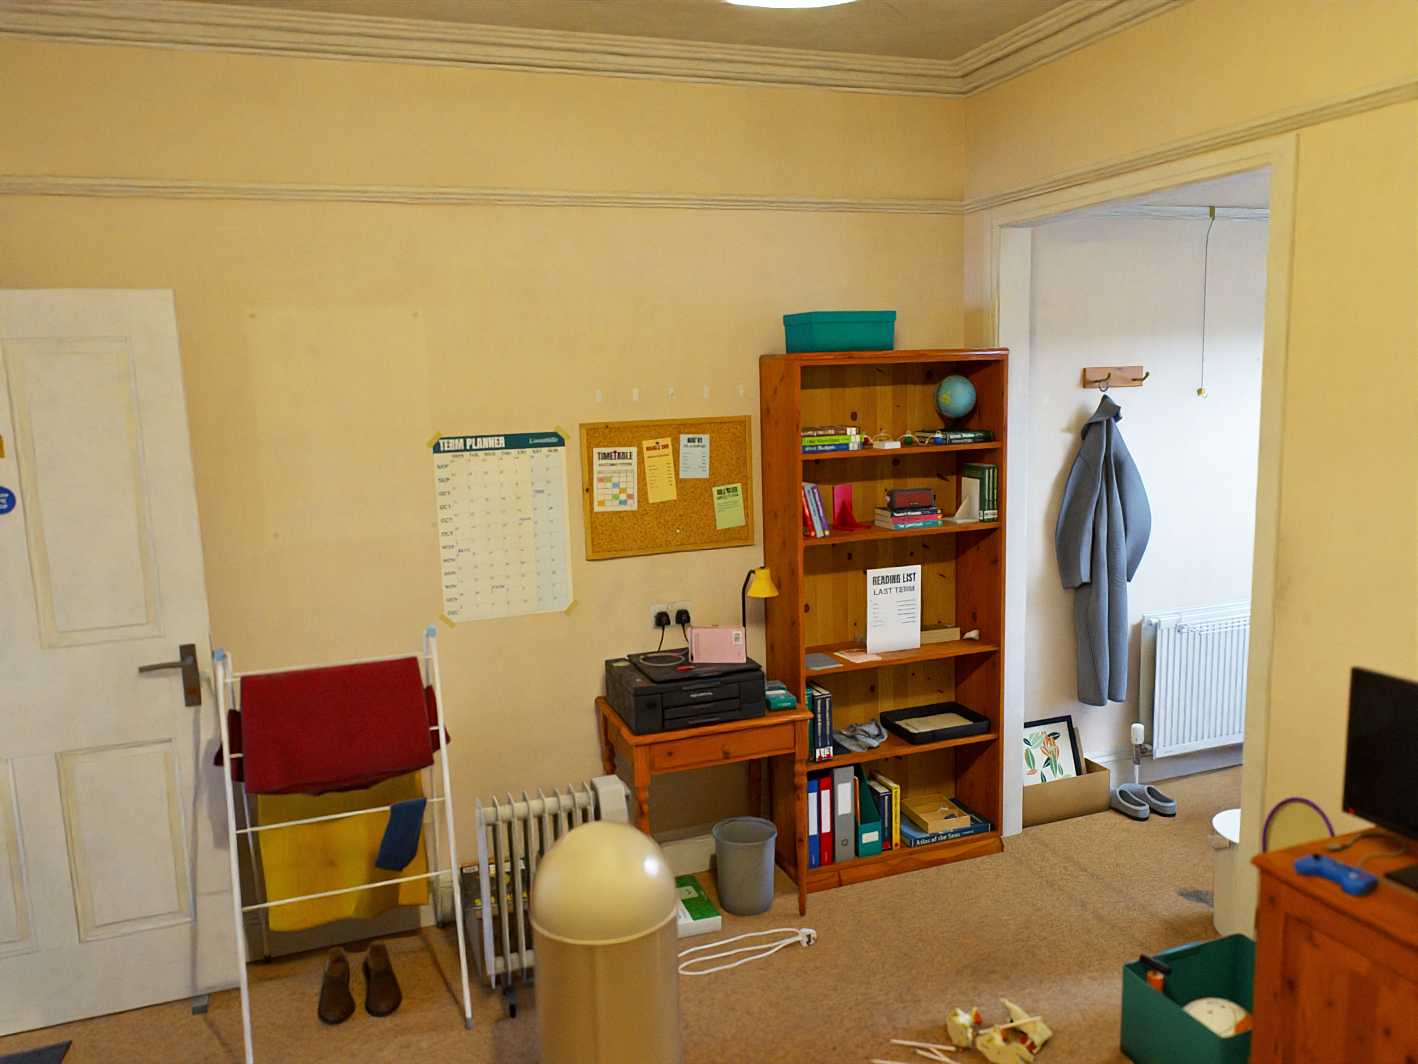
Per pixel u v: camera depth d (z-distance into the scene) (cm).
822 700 354.7
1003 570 370.6
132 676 293.0
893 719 394.5
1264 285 434.0
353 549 325.7
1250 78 263.6
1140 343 416.6
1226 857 320.3
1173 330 421.2
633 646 361.1
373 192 311.9
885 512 365.5
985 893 356.8
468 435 332.9
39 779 288.5
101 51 286.2
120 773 295.6
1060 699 426.5
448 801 297.4
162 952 305.3
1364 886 210.5
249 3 280.6
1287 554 264.7
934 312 383.6
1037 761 418.9
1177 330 421.9
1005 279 366.4
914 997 299.7
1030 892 356.5
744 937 334.1
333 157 309.2
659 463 354.0
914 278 379.0
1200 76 278.0
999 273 365.7
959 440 362.1
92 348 280.2
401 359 323.1
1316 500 255.6
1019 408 375.4
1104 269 406.2
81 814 293.7
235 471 311.4
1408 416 232.3
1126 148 304.9
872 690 392.5
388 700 295.0
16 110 281.5
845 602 383.6
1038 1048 272.8
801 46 333.9
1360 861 223.9
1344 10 238.7
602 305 341.9
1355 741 227.5
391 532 328.9
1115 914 340.8
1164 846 386.7
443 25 300.9
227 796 279.8
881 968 314.6
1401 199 229.9
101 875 297.5
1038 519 411.2
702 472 359.7
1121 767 439.3
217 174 299.6
